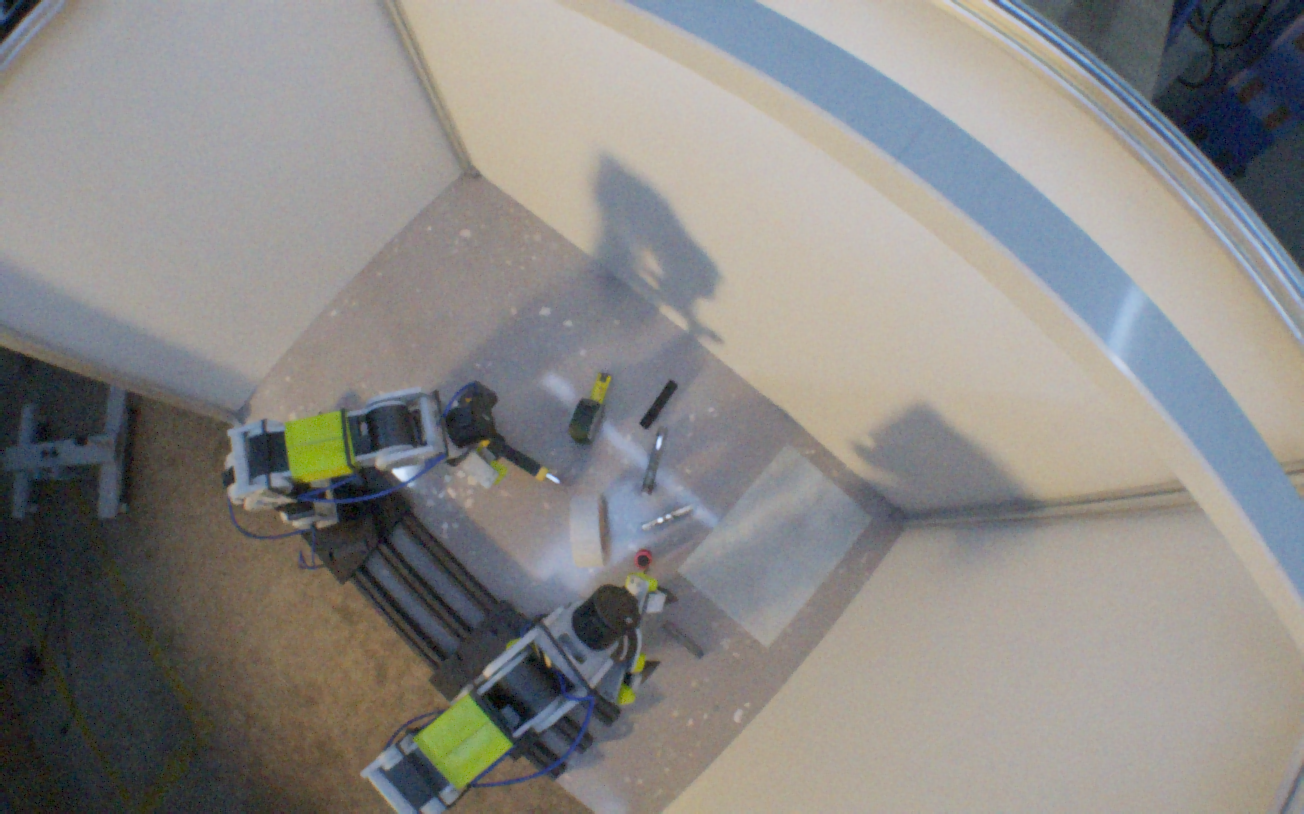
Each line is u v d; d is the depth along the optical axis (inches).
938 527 29.42
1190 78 58.88
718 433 36.16
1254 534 4.26
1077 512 17.18
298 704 60.55
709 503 35.03
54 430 70.78
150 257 22.68
